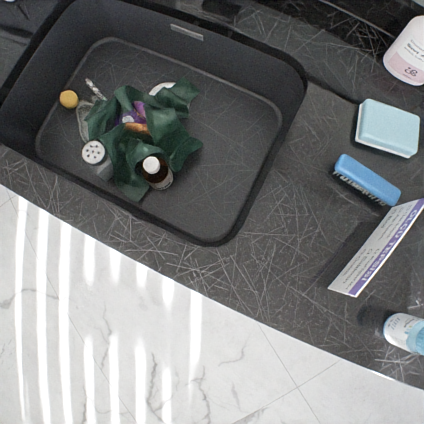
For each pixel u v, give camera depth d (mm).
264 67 594
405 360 464
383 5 472
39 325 1341
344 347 470
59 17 575
